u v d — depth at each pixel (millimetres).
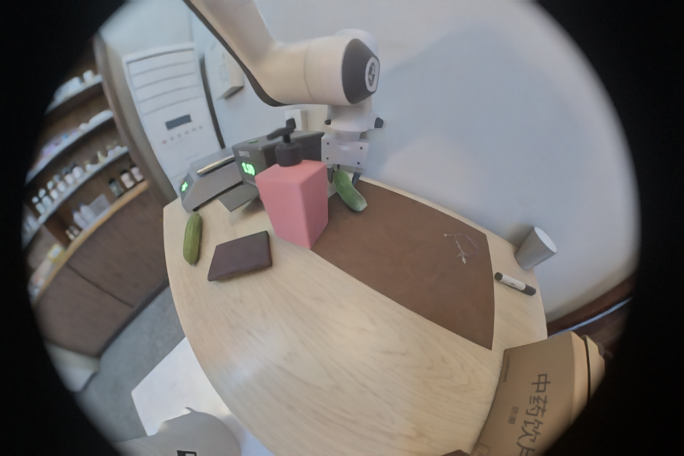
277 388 101
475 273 194
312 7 133
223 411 114
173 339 563
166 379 115
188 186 310
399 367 117
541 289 187
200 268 206
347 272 212
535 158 119
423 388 94
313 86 122
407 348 132
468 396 69
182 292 168
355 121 213
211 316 151
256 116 559
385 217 303
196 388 130
